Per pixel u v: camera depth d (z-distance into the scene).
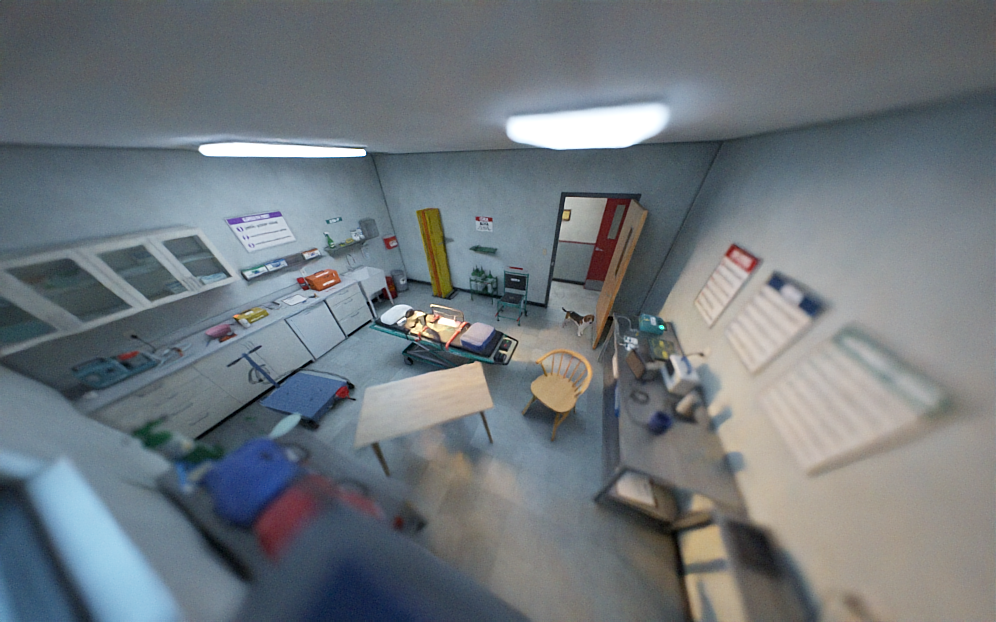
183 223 2.369
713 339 1.847
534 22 0.330
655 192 2.907
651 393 1.858
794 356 1.186
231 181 2.614
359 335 3.963
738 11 0.313
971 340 0.686
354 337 3.919
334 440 2.452
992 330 0.656
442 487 2.081
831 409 0.974
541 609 1.504
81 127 1.065
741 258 1.736
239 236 2.768
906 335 0.818
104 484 1.120
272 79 0.526
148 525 1.037
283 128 1.194
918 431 0.742
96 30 0.330
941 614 0.632
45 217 1.762
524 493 2.033
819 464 0.967
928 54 0.457
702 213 2.527
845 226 1.094
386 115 0.927
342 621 0.406
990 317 0.664
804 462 1.026
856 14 0.325
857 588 0.792
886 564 0.743
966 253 0.732
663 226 3.082
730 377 1.578
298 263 3.356
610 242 4.487
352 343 3.787
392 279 5.249
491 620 0.504
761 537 1.053
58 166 1.765
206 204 2.482
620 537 1.786
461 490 2.059
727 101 0.801
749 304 1.553
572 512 1.918
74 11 0.290
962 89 0.707
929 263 0.804
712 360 1.800
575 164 3.056
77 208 1.864
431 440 2.436
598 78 0.557
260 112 0.838
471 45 0.391
